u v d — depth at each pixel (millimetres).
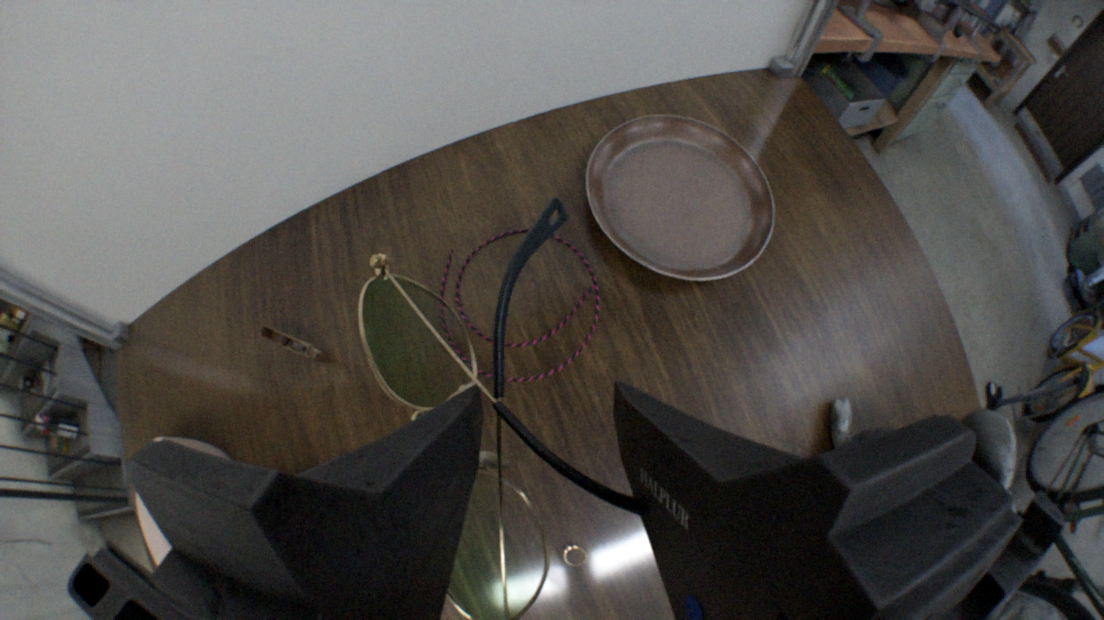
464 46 337
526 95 433
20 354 440
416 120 400
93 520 750
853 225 414
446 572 66
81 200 186
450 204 427
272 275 404
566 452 340
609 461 336
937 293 380
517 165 443
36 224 139
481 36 333
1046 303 1158
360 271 403
